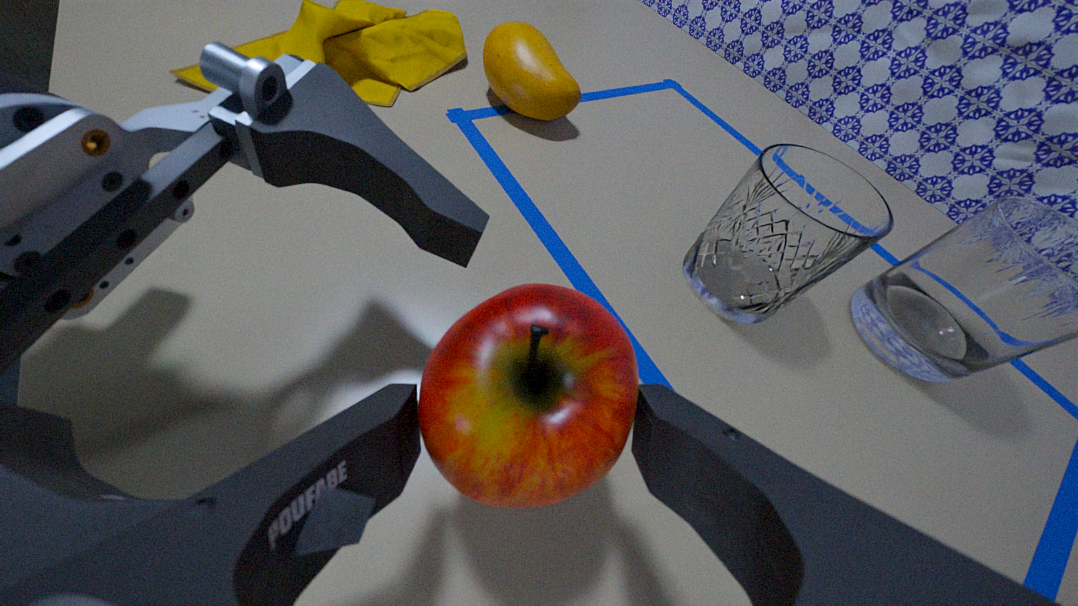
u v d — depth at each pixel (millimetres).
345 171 132
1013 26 323
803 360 248
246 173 250
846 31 421
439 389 97
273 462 78
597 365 98
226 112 111
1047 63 315
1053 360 299
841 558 58
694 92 457
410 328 208
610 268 263
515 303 105
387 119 312
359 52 324
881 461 216
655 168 345
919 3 366
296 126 116
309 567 77
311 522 76
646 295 255
